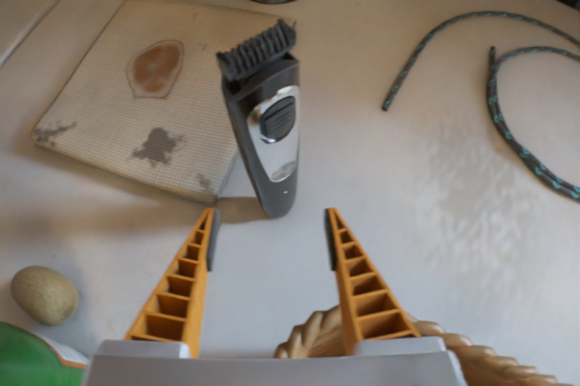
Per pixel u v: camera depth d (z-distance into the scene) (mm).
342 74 395
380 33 415
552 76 390
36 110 398
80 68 399
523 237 324
